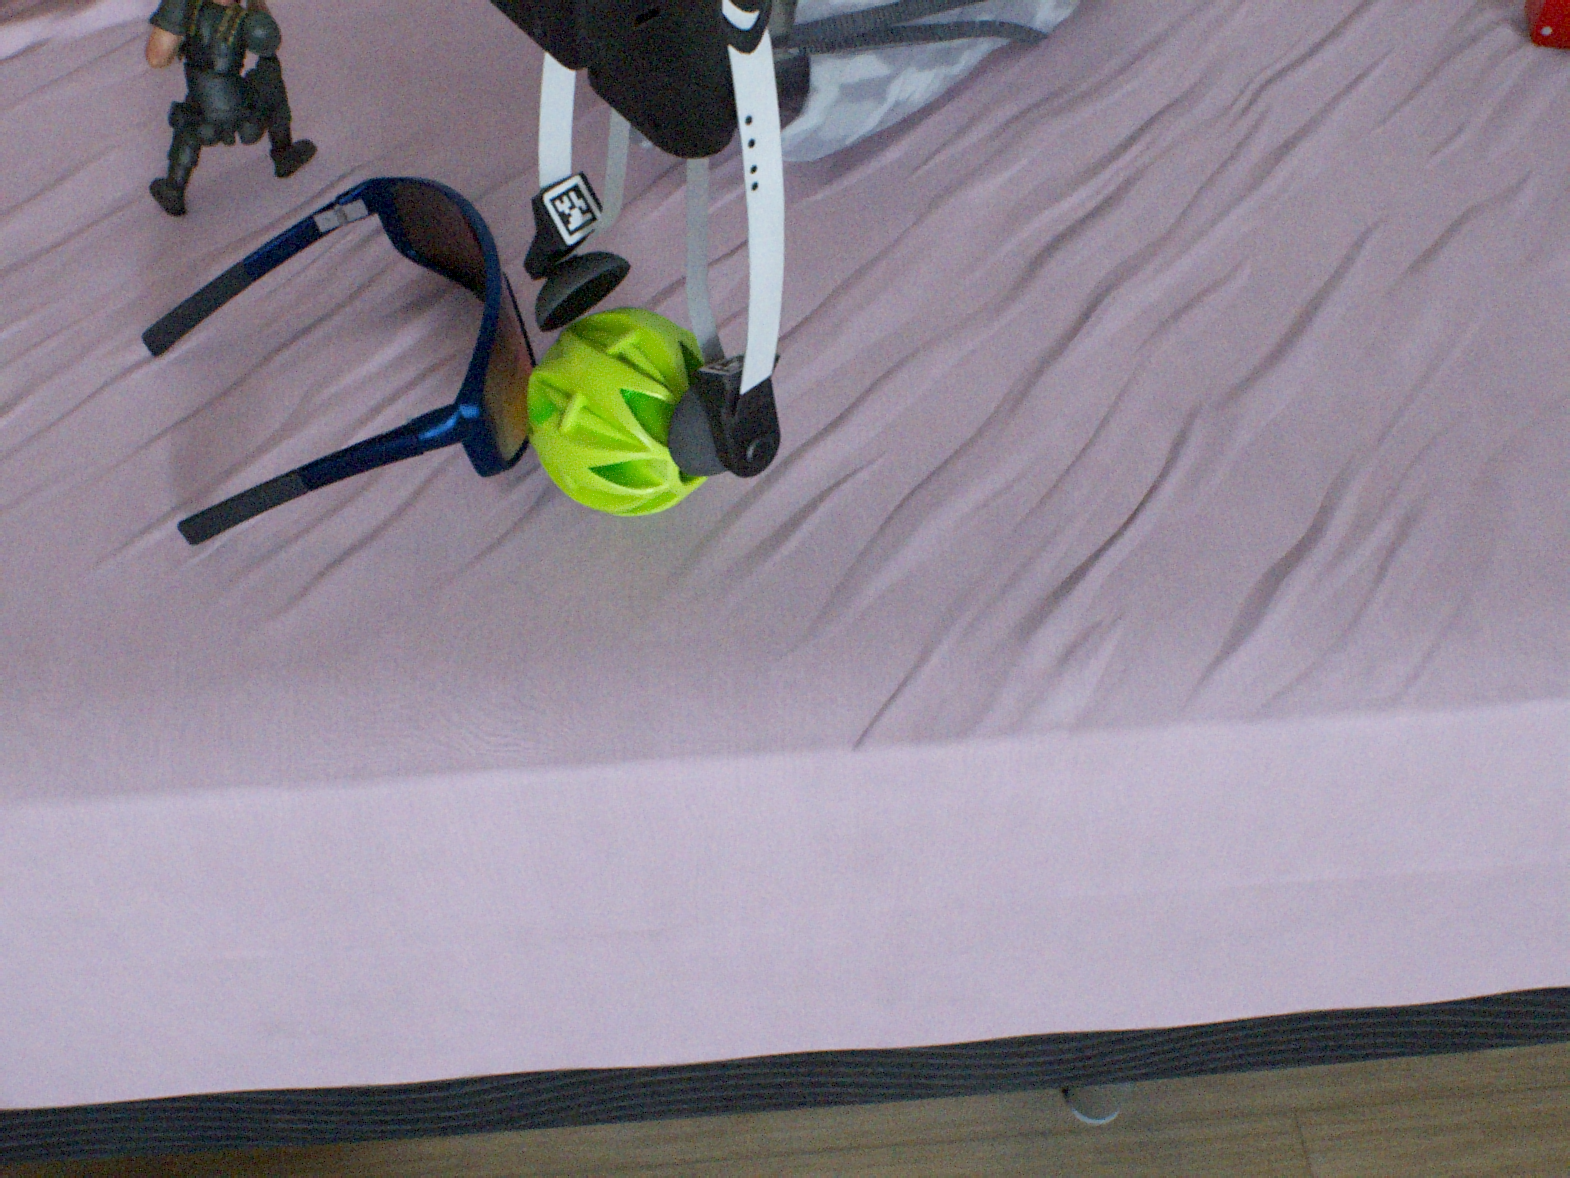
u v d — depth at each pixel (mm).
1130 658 502
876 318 605
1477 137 692
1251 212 654
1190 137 689
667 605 513
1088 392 579
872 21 635
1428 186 668
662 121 381
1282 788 526
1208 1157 935
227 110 596
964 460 556
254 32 580
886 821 523
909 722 493
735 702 493
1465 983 715
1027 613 512
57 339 598
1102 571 523
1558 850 589
